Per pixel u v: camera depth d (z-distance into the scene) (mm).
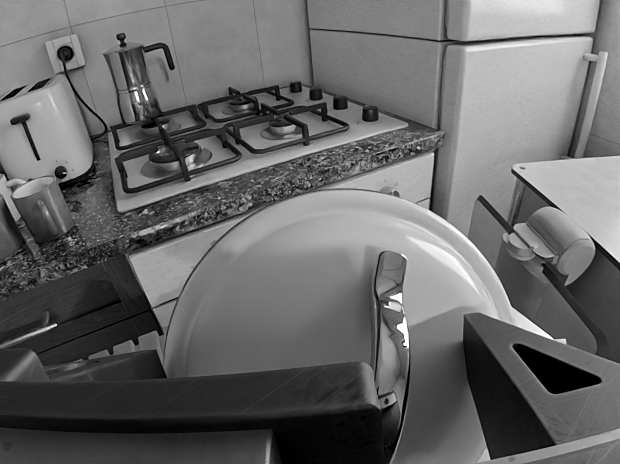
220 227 572
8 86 779
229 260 107
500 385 74
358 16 856
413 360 94
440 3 638
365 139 718
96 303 577
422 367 94
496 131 793
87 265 493
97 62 867
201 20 945
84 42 828
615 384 60
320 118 832
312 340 93
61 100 608
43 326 498
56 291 532
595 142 960
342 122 748
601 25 819
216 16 959
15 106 554
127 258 582
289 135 744
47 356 563
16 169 596
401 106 845
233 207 570
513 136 835
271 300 95
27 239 519
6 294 447
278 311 95
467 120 727
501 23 648
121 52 718
